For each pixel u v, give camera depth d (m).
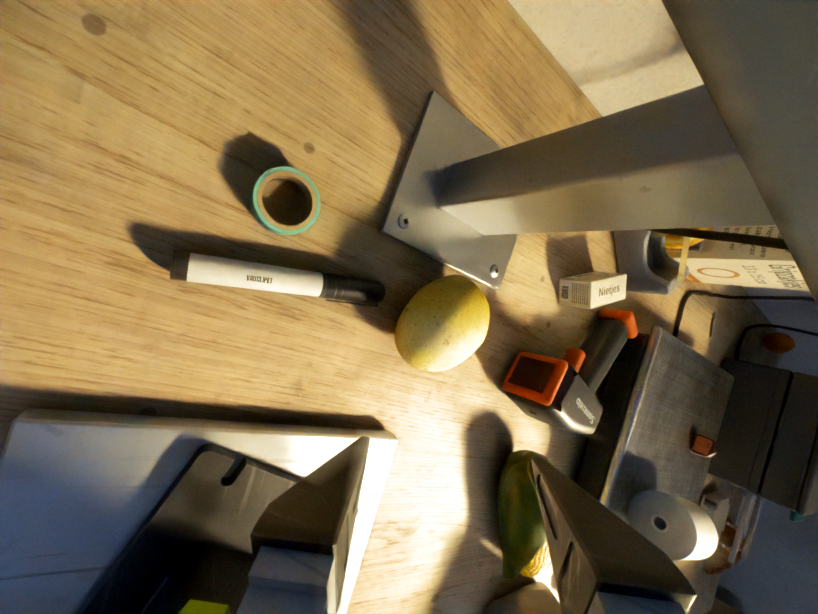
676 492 0.504
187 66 0.191
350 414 0.272
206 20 0.193
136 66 0.180
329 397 0.261
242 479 0.211
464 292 0.252
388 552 0.310
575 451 0.451
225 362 0.220
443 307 0.242
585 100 0.370
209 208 0.205
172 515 0.194
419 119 0.270
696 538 0.369
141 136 0.185
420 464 0.316
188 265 0.189
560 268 0.385
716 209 0.157
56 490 0.173
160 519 0.191
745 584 1.392
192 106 0.194
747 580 1.391
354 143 0.245
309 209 0.226
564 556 0.115
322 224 0.241
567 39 0.317
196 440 0.203
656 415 0.434
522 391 0.324
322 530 0.103
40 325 0.174
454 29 0.275
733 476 0.624
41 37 0.161
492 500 0.377
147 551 0.190
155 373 0.202
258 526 0.103
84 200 0.176
